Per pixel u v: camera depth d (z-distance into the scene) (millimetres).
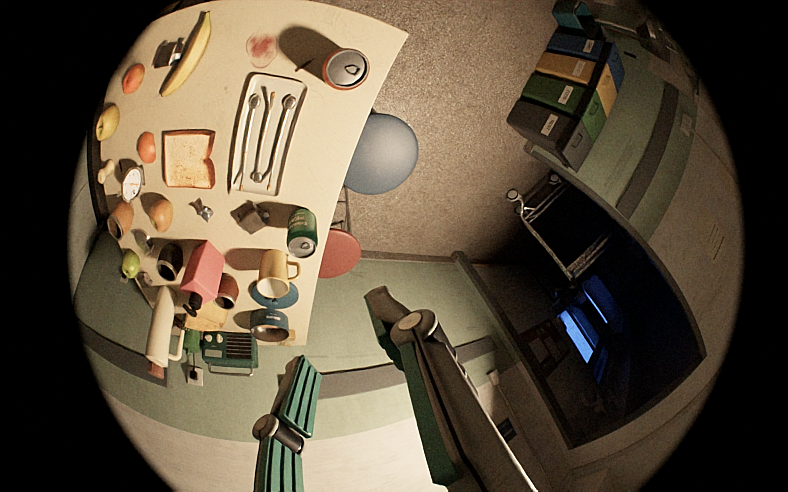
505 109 1167
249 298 543
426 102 1010
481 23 690
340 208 1305
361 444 626
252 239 423
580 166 1021
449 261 2044
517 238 2416
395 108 986
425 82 922
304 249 389
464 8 608
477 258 2358
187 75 121
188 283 279
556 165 1221
